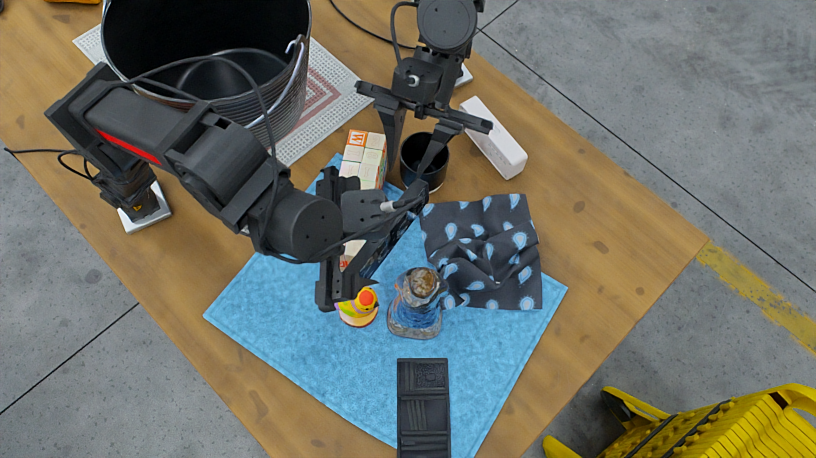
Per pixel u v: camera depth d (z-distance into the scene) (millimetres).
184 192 1106
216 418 1693
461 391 976
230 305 1020
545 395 981
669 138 2112
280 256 577
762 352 1818
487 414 963
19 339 1762
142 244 1063
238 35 1203
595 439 1702
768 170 2073
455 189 1127
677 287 1892
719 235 1968
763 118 2159
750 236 1971
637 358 1798
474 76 1231
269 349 993
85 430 1669
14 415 1678
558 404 976
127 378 1728
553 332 1024
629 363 1791
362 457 935
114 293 1827
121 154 718
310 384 973
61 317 1792
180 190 1108
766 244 1961
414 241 1078
